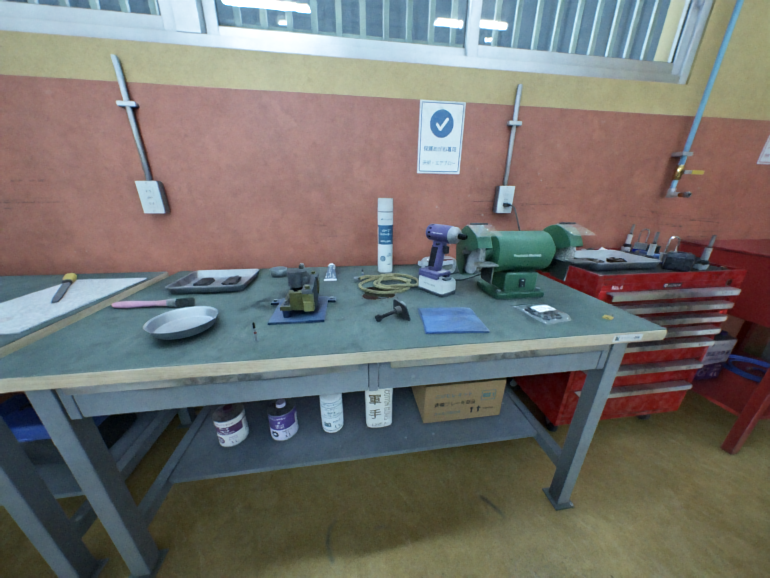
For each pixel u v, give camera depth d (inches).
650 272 41.85
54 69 36.19
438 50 43.54
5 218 41.10
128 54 36.74
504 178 49.58
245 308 32.42
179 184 42.87
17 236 42.14
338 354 23.76
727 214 60.24
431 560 34.85
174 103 39.23
